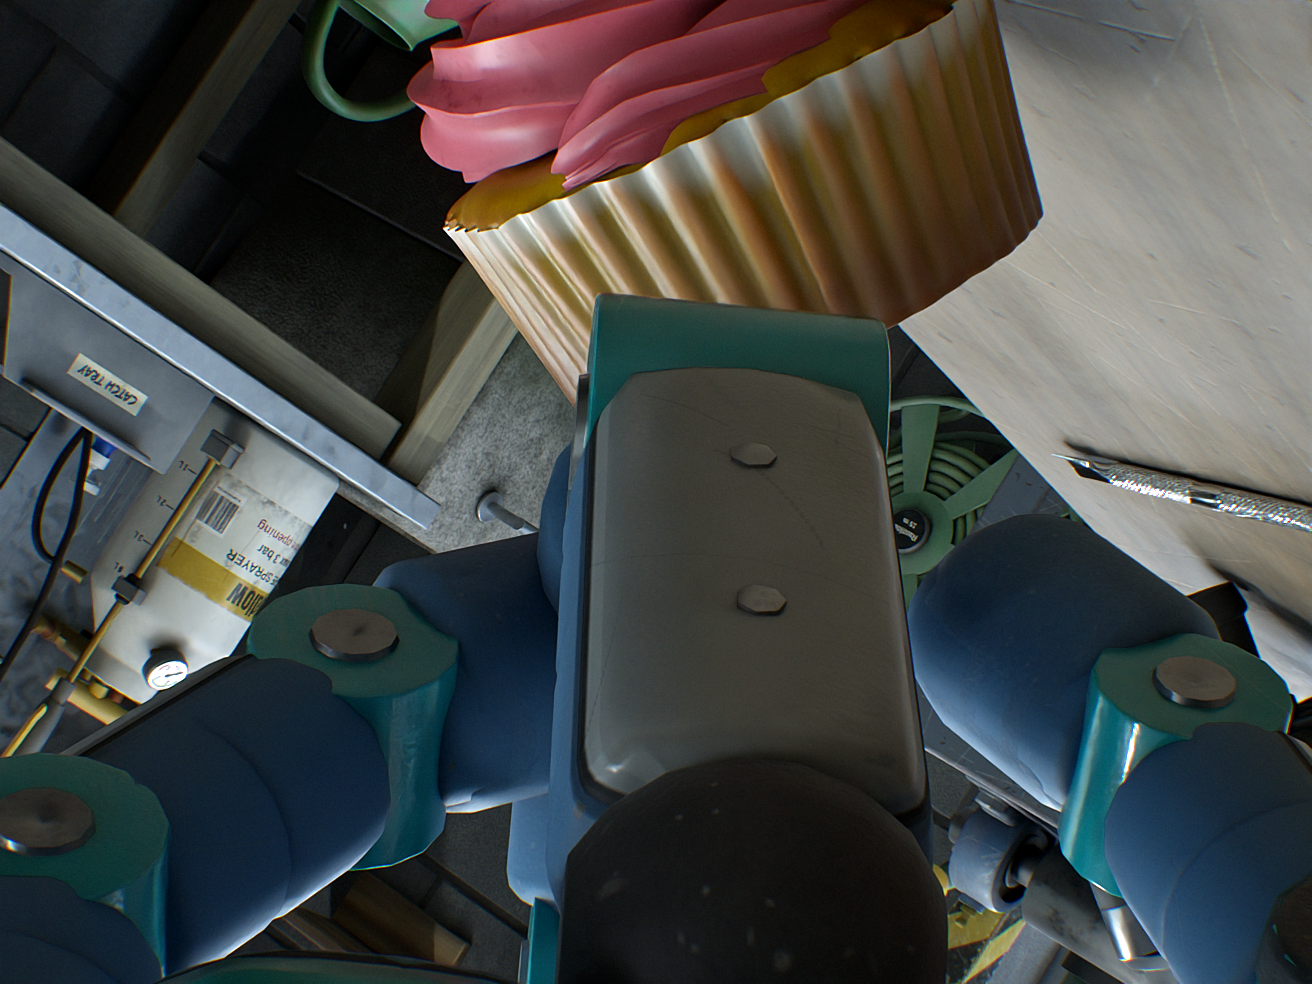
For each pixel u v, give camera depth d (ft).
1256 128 1.045
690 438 0.451
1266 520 1.649
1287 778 0.597
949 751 5.408
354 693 0.594
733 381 0.467
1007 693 0.649
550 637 0.623
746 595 0.410
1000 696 0.651
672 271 0.966
